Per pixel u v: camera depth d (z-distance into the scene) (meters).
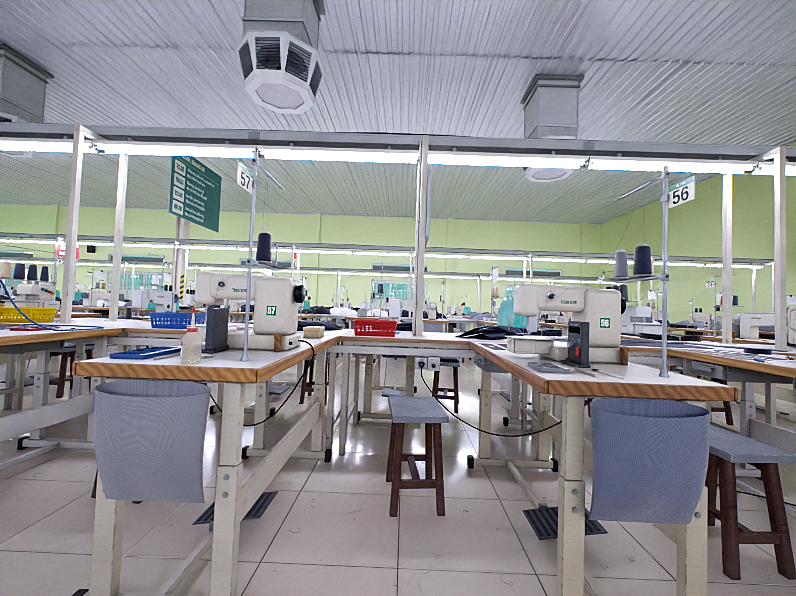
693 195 1.052
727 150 2.584
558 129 5.767
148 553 1.314
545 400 2.128
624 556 1.393
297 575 1.234
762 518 1.697
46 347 1.969
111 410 0.941
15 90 5.731
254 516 1.403
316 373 2.152
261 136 2.622
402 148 2.682
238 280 1.479
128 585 1.164
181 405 0.945
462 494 1.816
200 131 2.628
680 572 1.030
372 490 1.824
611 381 1.031
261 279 1.467
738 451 1.331
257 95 4.227
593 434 0.957
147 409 0.938
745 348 2.105
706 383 1.055
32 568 1.221
